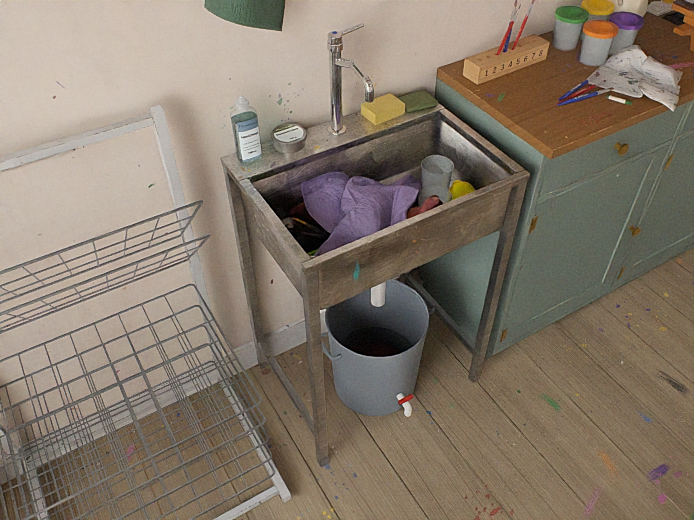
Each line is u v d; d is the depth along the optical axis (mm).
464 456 1919
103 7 1218
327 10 1476
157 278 1709
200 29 1345
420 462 1907
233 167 1529
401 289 1969
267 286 1962
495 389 2084
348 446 1944
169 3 1278
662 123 1723
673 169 1931
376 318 2092
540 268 1889
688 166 1987
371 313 2076
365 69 1641
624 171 1779
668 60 1781
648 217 2051
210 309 1794
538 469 1889
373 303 1808
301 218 1625
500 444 1946
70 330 1664
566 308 2161
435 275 2218
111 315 1607
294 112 1607
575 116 1586
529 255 1791
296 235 1589
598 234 1951
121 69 1310
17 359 1631
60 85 1266
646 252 2239
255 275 1903
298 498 1831
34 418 1791
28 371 1675
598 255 2046
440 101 1806
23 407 1744
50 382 1739
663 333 2242
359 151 1646
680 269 2459
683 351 2187
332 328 1976
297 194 1625
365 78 1398
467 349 2198
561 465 1898
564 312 2173
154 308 1771
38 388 1730
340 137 1615
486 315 1864
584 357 2172
